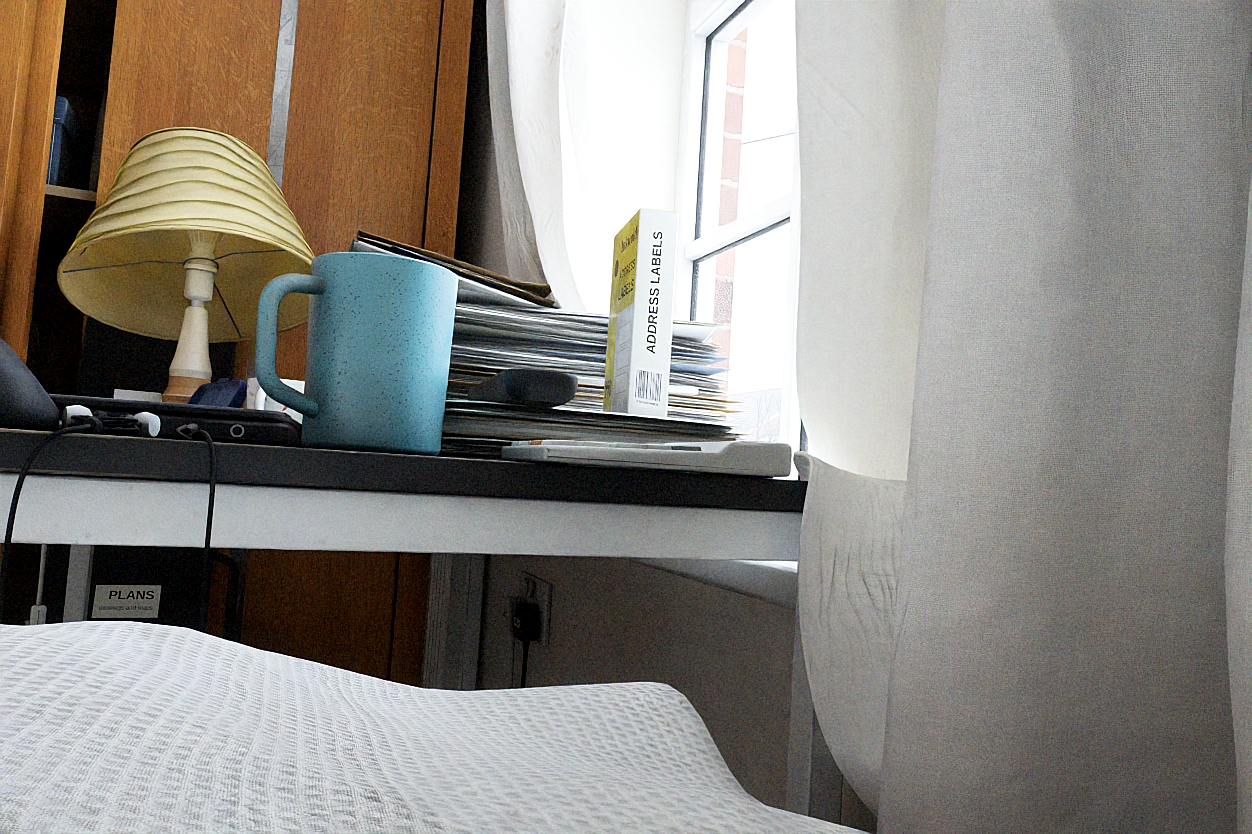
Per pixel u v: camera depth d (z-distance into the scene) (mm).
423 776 158
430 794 145
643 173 1301
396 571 1685
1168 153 259
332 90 1656
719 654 748
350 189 1661
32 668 166
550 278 1042
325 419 475
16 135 1286
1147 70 261
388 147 1691
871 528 503
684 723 254
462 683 1398
